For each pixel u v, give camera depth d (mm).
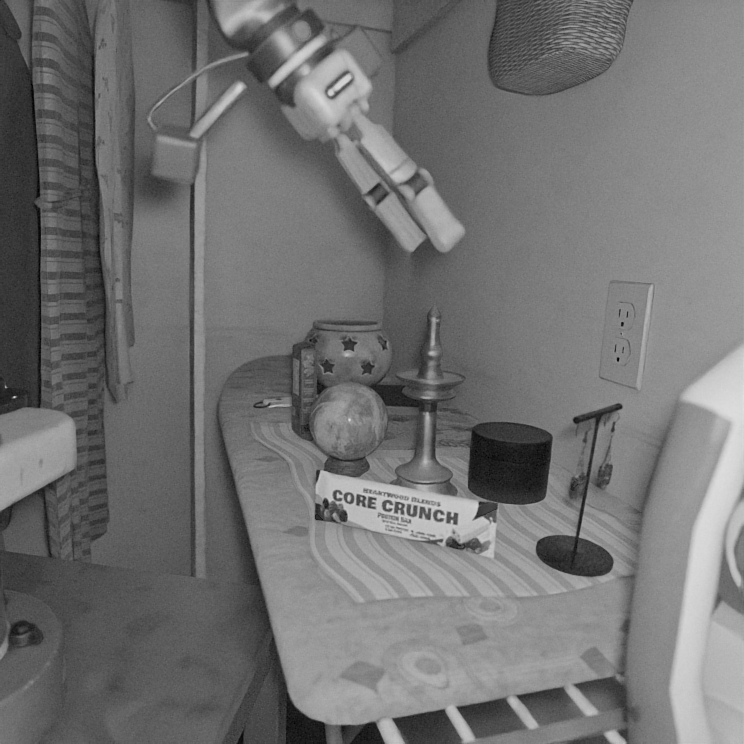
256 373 1135
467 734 318
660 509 243
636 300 657
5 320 993
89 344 1092
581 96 749
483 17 986
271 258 1392
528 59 667
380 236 1454
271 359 1288
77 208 896
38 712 378
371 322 1039
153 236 1312
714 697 312
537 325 852
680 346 606
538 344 850
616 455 698
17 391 487
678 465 240
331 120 318
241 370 1156
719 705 303
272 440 732
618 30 610
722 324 557
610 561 460
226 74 1291
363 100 324
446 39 1124
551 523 535
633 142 664
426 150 1221
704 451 232
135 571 597
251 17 304
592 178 733
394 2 1334
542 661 356
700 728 252
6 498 376
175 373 1379
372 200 383
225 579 1505
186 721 408
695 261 586
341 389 610
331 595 410
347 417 594
